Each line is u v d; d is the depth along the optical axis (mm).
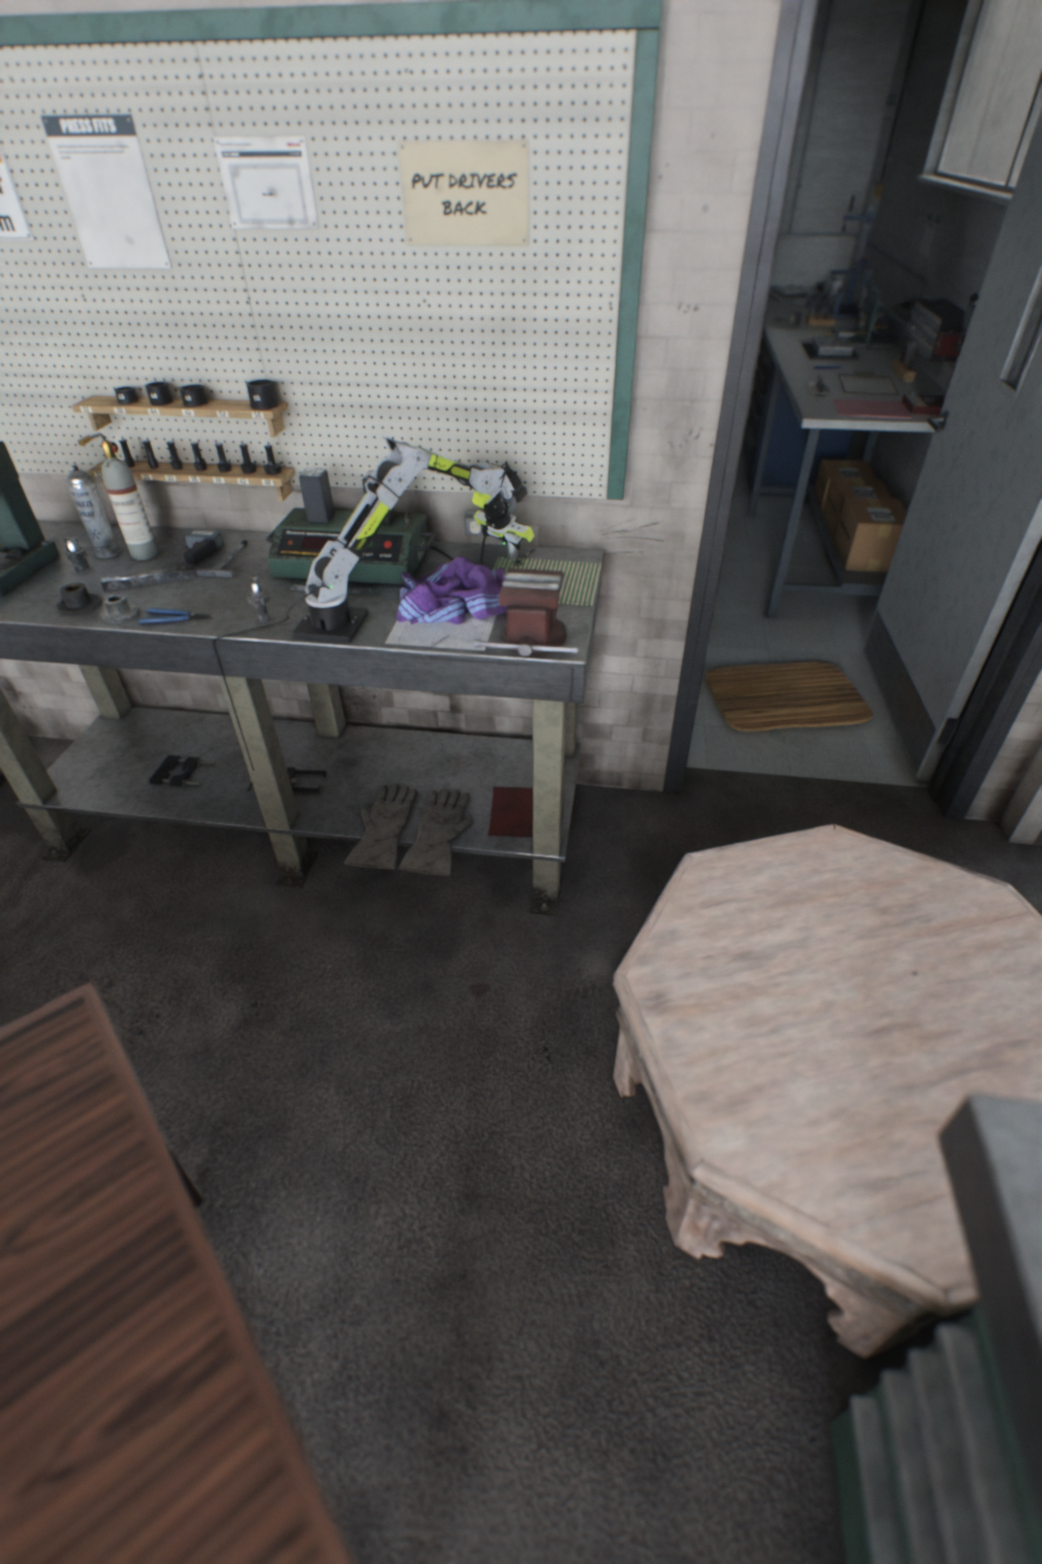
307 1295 1573
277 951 2224
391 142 1623
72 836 2529
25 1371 890
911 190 4098
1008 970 1631
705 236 1670
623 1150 1786
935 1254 1227
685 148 1579
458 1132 1822
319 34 1522
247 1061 1965
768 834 2563
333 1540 782
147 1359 897
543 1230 1660
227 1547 779
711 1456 1378
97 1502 805
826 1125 1385
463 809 2350
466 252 1733
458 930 2274
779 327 4368
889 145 4460
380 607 1919
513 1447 1390
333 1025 2040
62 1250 985
